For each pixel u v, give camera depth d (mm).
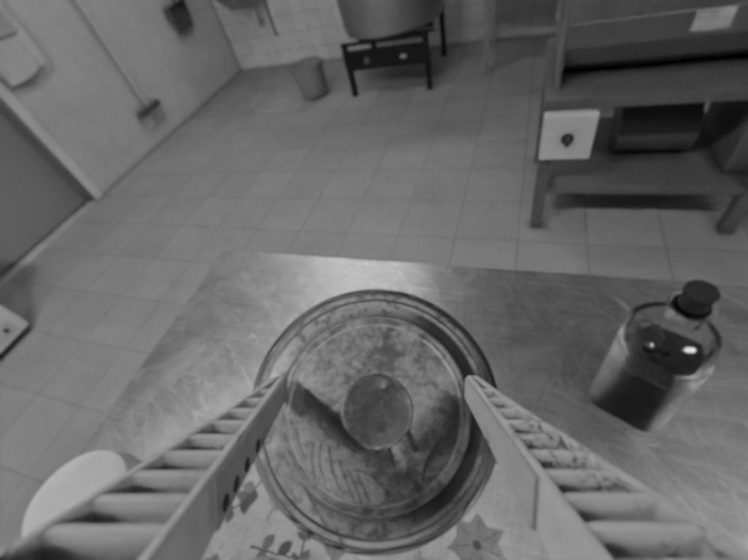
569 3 1231
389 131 2749
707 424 388
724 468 362
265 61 4178
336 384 160
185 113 3681
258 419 121
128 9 3079
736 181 1474
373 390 137
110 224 2703
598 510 81
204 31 3806
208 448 107
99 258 2451
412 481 151
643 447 386
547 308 513
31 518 391
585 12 1237
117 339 1937
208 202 2624
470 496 161
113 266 2361
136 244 2468
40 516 389
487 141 2411
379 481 150
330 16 3648
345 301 186
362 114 3013
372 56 2972
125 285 2213
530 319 507
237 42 4100
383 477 150
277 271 671
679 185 1521
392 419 134
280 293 634
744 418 385
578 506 81
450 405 160
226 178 2792
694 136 1519
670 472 369
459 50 3446
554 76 1503
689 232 1645
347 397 136
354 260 649
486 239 1863
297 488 158
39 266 2536
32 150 2649
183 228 2477
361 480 151
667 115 1516
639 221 1741
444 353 168
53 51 2623
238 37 4054
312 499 157
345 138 2816
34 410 1748
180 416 521
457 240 1899
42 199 2731
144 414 535
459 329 184
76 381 1810
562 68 1465
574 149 1462
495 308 529
